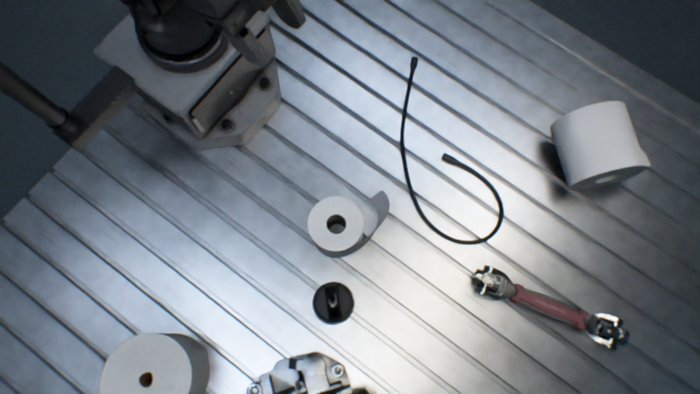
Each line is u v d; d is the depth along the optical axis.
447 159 0.916
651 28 2.044
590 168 0.819
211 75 0.769
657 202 0.911
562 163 0.875
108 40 0.780
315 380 0.787
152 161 0.930
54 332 0.840
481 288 0.838
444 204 0.904
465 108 0.952
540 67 0.983
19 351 0.832
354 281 0.868
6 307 0.849
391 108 0.950
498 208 0.904
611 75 0.974
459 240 0.881
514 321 0.855
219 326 0.846
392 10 1.003
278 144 0.929
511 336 0.848
